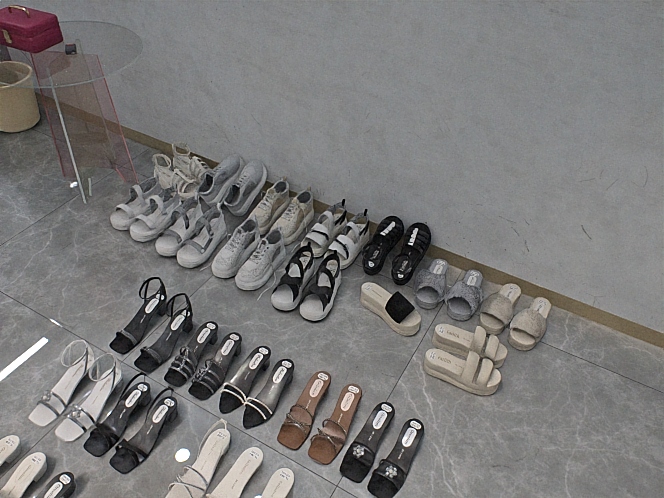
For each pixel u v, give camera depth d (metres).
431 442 1.666
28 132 2.810
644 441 1.692
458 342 1.863
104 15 2.378
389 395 1.778
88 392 1.748
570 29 1.512
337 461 1.613
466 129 1.841
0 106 2.672
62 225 2.311
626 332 1.987
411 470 1.601
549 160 1.759
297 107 2.144
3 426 1.656
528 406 1.766
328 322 1.986
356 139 2.091
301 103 2.123
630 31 1.444
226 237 2.292
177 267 2.158
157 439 1.643
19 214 2.352
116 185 2.519
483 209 1.990
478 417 1.732
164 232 2.179
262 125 2.291
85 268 2.137
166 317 1.977
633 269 1.834
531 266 2.030
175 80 2.392
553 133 1.702
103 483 1.544
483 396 1.787
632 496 1.568
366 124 2.029
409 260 2.102
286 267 2.034
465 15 1.629
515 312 2.050
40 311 1.977
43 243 2.229
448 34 1.686
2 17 2.089
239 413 1.714
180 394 1.755
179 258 2.128
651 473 1.619
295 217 2.260
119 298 2.034
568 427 1.717
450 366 1.795
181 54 2.286
